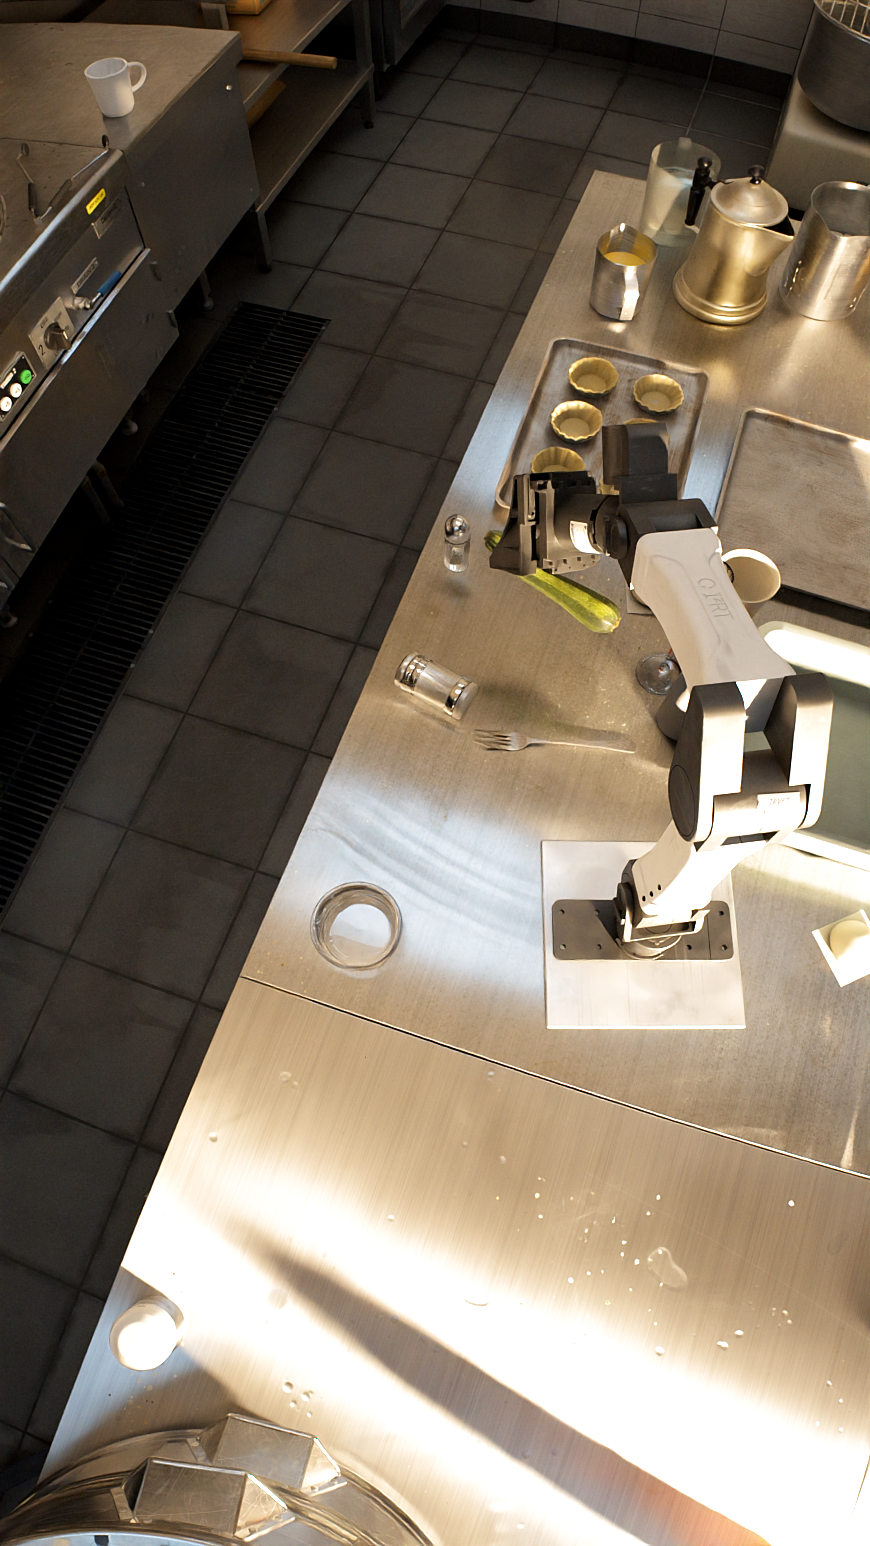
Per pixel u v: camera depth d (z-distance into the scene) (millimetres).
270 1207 855
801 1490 762
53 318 1486
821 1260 843
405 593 1111
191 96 1562
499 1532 749
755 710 585
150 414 2221
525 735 1038
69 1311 1488
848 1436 780
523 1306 826
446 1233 850
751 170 1108
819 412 1237
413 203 2543
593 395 1209
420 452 2185
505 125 2708
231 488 2136
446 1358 808
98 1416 777
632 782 1025
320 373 2277
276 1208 855
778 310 1313
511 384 1241
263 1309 820
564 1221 855
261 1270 833
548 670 1076
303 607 2018
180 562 2057
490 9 2842
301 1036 916
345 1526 652
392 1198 861
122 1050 1660
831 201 1225
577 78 2832
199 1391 790
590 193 1408
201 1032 1676
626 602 1112
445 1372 803
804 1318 822
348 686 1947
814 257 1206
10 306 1347
